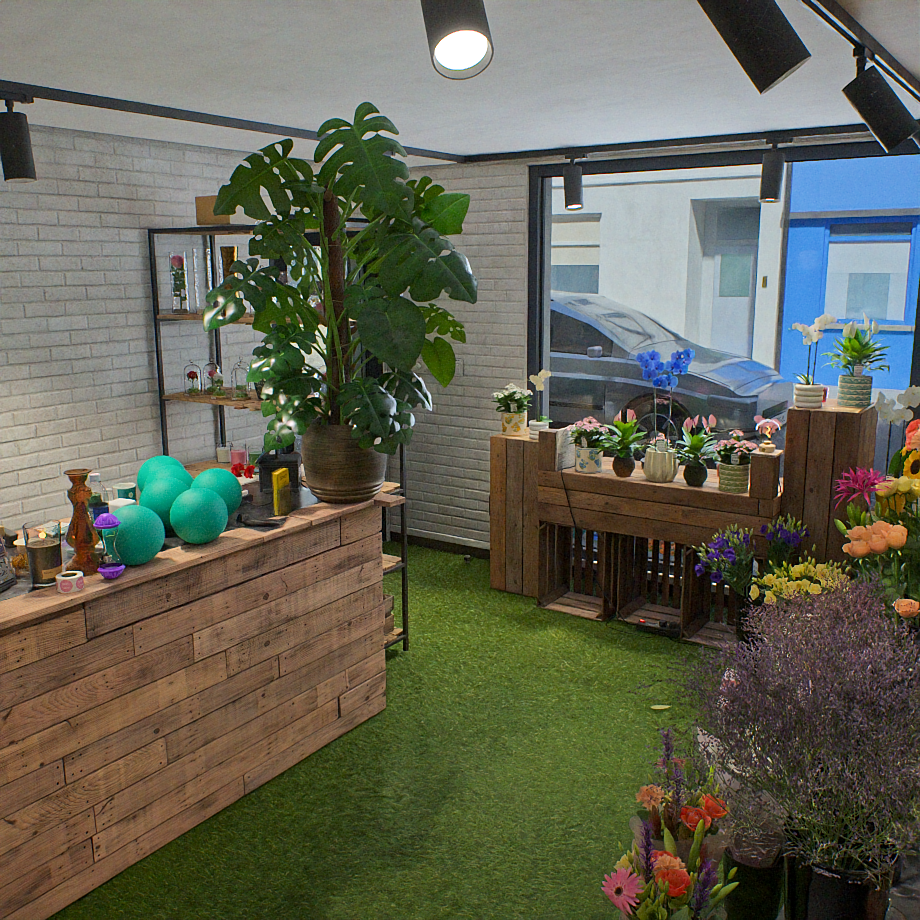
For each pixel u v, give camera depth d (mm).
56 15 2204
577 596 5107
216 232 4257
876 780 1445
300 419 3367
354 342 3414
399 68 2821
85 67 2782
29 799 2527
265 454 3603
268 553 3185
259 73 2882
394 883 2775
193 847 2961
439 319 3668
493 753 3500
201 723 3016
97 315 4230
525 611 4959
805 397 4124
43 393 4051
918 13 2230
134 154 4295
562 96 3307
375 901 2706
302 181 3294
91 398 4248
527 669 4238
